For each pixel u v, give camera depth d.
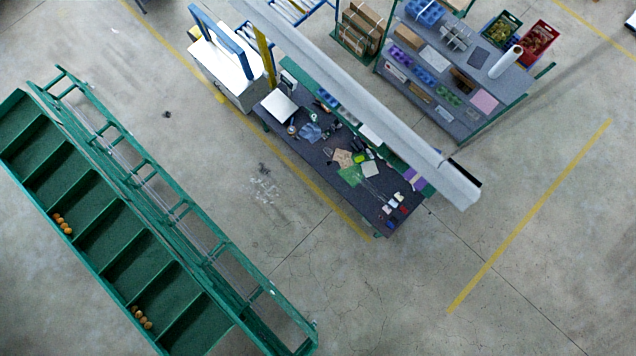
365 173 4.216
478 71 3.908
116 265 4.079
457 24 4.047
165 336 3.913
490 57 3.948
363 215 4.108
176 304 3.953
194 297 3.946
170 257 4.036
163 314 3.950
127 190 4.336
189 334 3.892
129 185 4.600
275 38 2.626
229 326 3.866
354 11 5.186
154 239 4.083
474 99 4.278
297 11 4.860
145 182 4.613
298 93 4.467
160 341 3.910
